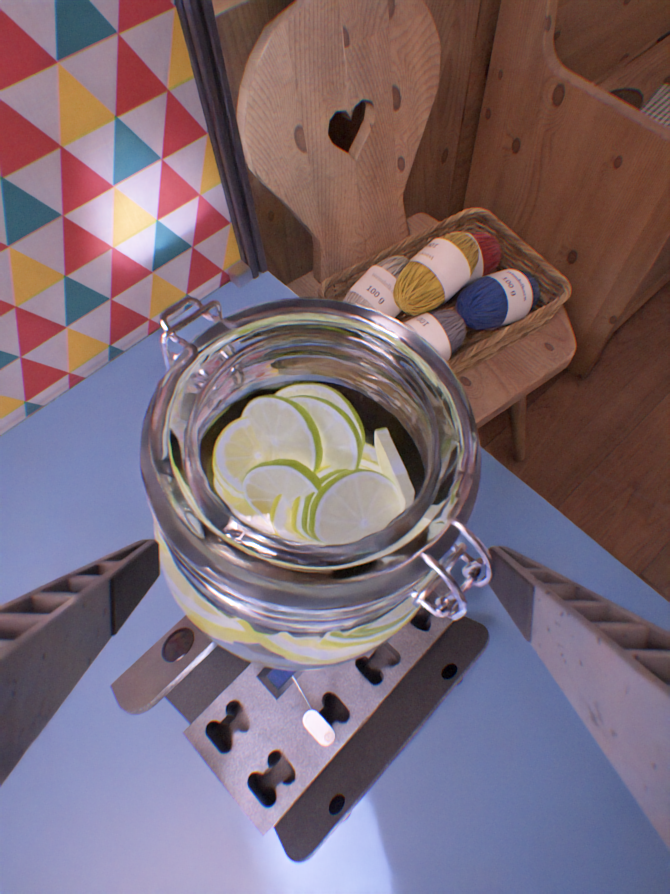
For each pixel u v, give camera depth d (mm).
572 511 1242
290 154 786
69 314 504
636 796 84
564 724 404
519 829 376
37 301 474
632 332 1463
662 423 1335
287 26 675
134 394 554
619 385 1389
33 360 510
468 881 364
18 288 454
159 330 591
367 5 713
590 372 1410
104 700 425
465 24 959
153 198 487
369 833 379
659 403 1361
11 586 469
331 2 686
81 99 395
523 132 1085
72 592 124
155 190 483
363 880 367
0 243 421
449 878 365
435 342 810
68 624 105
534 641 126
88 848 381
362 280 864
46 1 344
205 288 602
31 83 367
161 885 370
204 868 373
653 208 984
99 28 374
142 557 145
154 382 560
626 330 1466
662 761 78
